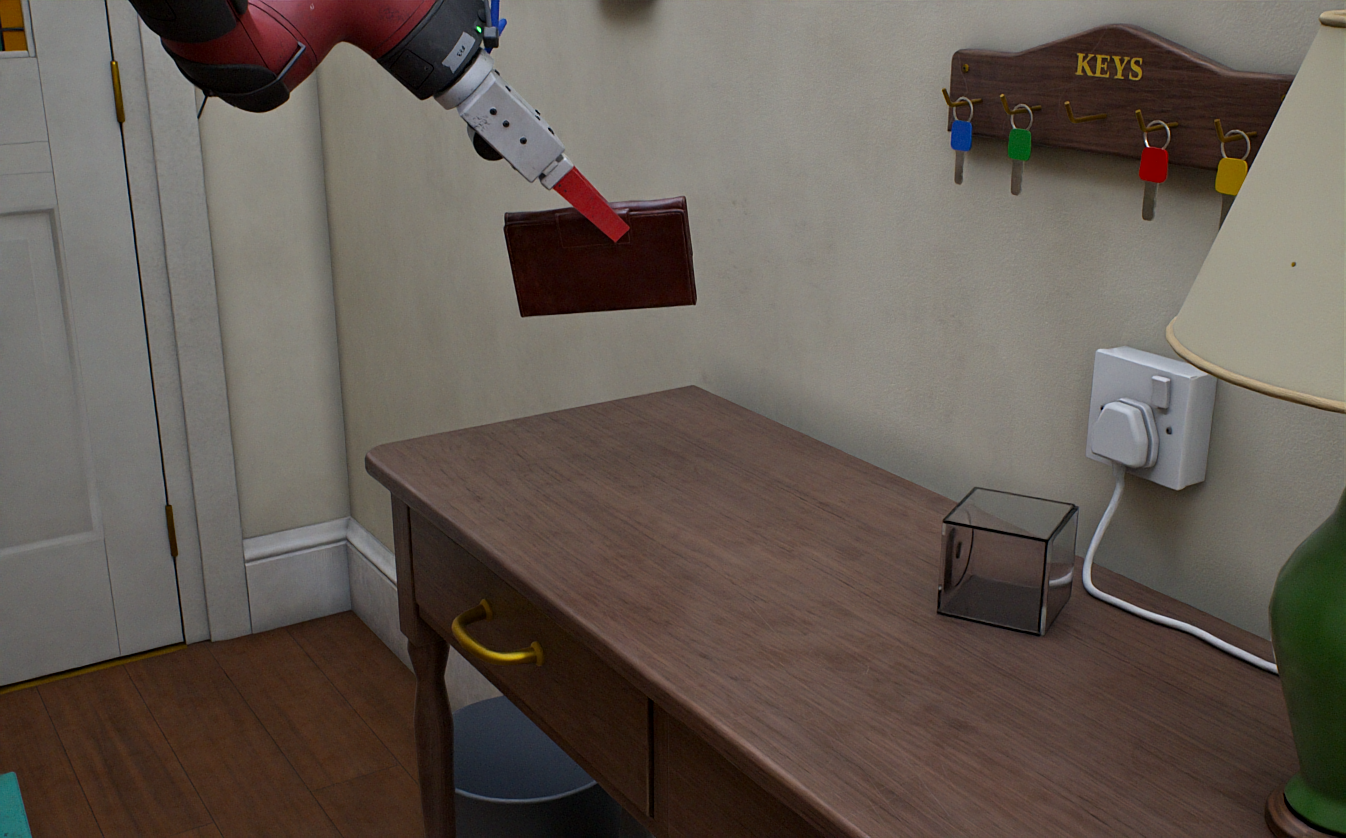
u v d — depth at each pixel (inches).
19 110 91.33
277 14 43.98
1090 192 44.16
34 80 91.33
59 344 96.91
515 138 48.23
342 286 103.84
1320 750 29.97
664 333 66.99
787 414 59.78
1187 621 41.17
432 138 85.64
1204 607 43.25
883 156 51.91
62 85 92.27
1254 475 40.93
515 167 48.63
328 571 110.81
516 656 46.09
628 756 42.35
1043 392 47.29
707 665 38.75
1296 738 30.73
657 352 67.84
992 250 48.12
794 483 51.74
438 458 54.37
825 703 36.80
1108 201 43.63
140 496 102.28
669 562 45.19
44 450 98.05
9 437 96.59
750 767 34.73
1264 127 37.97
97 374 98.37
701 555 45.70
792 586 43.48
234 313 102.25
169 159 96.31
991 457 49.91
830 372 56.80
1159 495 43.95
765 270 59.31
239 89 43.54
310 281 104.62
